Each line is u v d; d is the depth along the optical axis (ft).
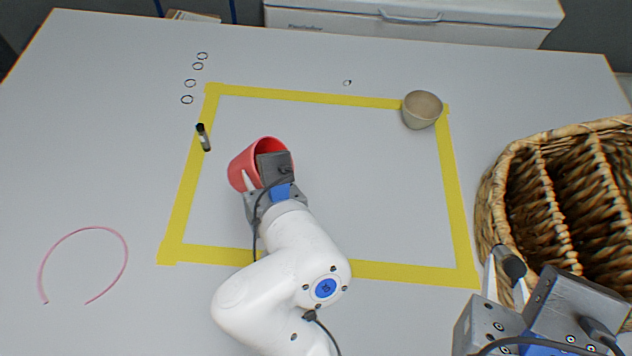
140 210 2.587
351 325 2.260
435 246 2.559
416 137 3.055
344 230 2.586
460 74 3.476
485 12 3.941
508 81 3.457
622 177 2.312
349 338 2.221
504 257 1.253
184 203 2.631
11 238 2.440
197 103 3.126
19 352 2.103
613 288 2.054
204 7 6.443
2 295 2.255
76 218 2.533
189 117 3.043
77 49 3.385
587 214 2.251
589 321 0.716
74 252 2.411
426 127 3.117
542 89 3.422
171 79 3.255
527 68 3.563
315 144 2.965
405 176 2.848
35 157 2.769
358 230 2.591
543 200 2.264
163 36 3.540
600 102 3.369
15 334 2.149
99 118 2.989
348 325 2.259
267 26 4.305
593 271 2.158
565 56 3.679
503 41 4.241
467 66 3.538
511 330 0.942
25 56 3.303
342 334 2.231
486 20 4.015
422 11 3.973
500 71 3.523
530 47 4.287
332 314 2.288
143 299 2.279
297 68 3.410
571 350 0.643
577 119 3.247
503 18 3.983
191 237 2.502
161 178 2.729
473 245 2.577
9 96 3.058
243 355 2.145
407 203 2.725
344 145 2.974
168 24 3.635
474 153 2.998
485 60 3.595
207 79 3.278
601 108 3.330
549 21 3.981
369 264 2.466
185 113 3.063
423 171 2.881
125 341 2.154
